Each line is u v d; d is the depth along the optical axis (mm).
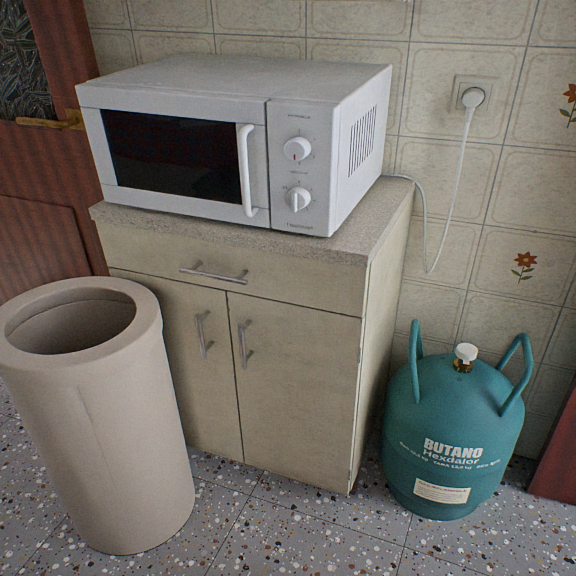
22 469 1547
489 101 1028
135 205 1038
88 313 1209
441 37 1002
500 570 1282
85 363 928
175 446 1238
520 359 1363
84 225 1430
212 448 1450
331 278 959
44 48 1134
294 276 988
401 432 1239
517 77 995
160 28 1192
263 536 1361
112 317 1220
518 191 1117
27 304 1088
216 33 1152
